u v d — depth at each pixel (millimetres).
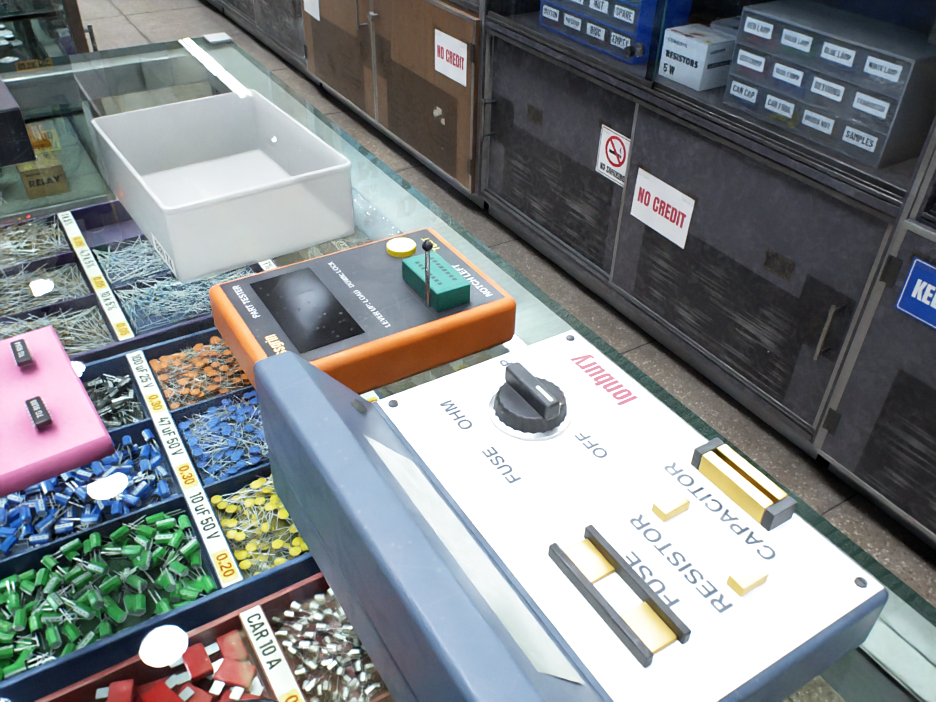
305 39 3283
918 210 1300
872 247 1399
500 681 191
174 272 461
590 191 2050
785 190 1518
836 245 1459
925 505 1436
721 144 1617
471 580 224
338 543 253
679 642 243
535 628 232
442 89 2456
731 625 248
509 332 407
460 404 327
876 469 1503
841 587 260
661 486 294
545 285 2231
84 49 1727
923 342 1344
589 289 2212
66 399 360
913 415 1402
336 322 378
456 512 281
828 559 269
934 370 1342
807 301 1552
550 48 1980
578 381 341
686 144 1698
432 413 323
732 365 1779
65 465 336
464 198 2644
